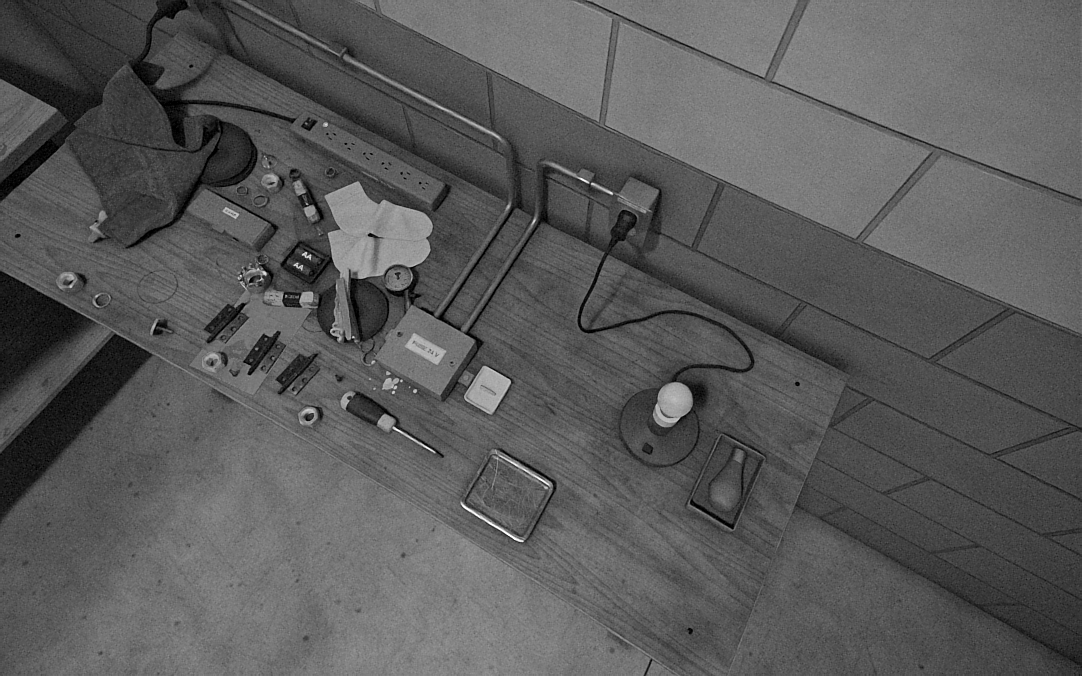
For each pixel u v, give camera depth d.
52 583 2.009
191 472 2.114
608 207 1.278
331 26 1.276
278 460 2.126
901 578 2.026
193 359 1.289
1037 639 1.968
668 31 0.886
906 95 0.799
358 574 2.010
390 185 1.402
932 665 1.952
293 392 1.264
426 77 1.245
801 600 1.999
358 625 1.964
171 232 1.383
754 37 0.831
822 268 1.112
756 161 0.990
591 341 1.308
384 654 1.939
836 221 1.010
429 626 1.963
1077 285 0.906
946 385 1.210
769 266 1.176
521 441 1.237
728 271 1.249
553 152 1.225
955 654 1.963
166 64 1.526
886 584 2.020
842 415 1.481
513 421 1.250
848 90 0.828
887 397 1.333
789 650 1.954
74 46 2.053
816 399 1.272
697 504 1.199
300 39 1.370
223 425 2.165
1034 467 1.287
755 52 0.847
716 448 1.234
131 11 1.670
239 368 1.283
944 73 0.759
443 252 1.375
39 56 2.110
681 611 1.140
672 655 1.118
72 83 2.222
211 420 2.170
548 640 1.952
